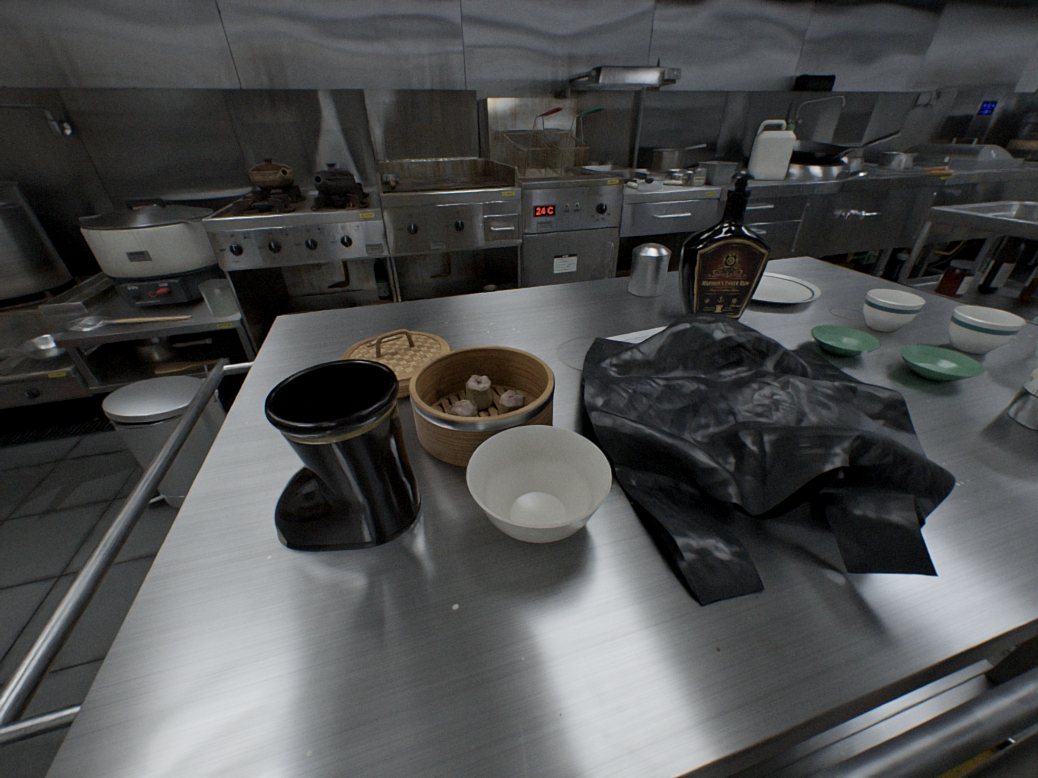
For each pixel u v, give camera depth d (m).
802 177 2.460
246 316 1.803
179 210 1.854
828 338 0.630
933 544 0.333
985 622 0.281
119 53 1.936
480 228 1.860
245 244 1.635
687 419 0.448
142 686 0.255
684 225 2.143
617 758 0.223
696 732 0.232
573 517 0.343
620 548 0.333
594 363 0.572
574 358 0.602
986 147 2.764
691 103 2.668
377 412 0.280
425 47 2.241
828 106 2.945
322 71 2.171
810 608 0.290
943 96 3.171
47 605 1.128
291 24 2.050
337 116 2.190
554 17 2.336
